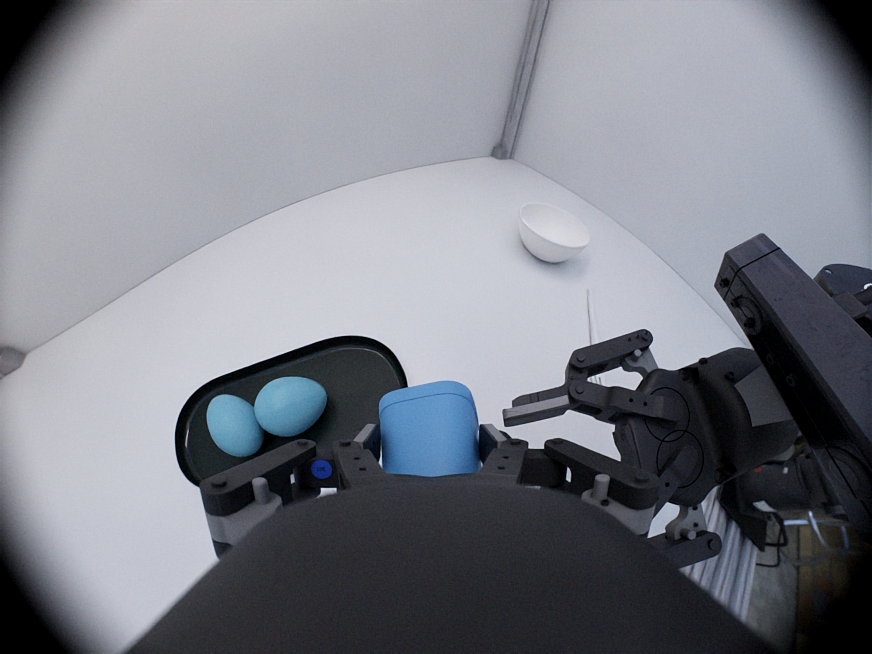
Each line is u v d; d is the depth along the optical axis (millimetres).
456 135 636
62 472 125
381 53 349
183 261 370
